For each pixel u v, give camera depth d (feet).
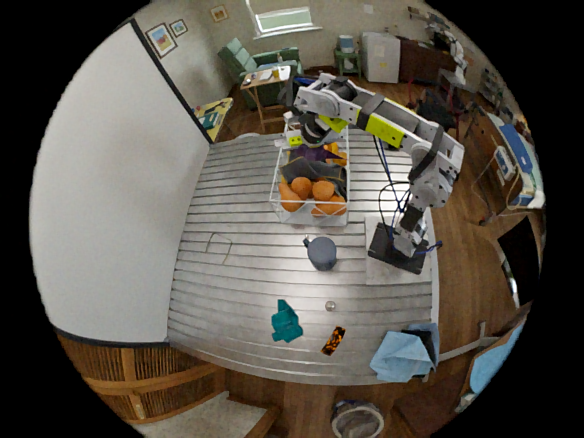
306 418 3.338
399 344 1.584
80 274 1.096
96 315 1.183
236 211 2.751
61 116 0.584
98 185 1.374
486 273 3.622
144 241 2.078
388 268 1.994
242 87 5.596
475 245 4.066
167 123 2.316
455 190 4.868
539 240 2.516
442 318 3.657
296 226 2.475
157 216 2.316
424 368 1.358
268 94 7.186
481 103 6.085
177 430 1.558
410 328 1.654
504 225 3.847
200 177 3.203
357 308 1.945
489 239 3.943
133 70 1.403
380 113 0.877
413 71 6.388
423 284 1.850
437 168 0.789
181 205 2.808
